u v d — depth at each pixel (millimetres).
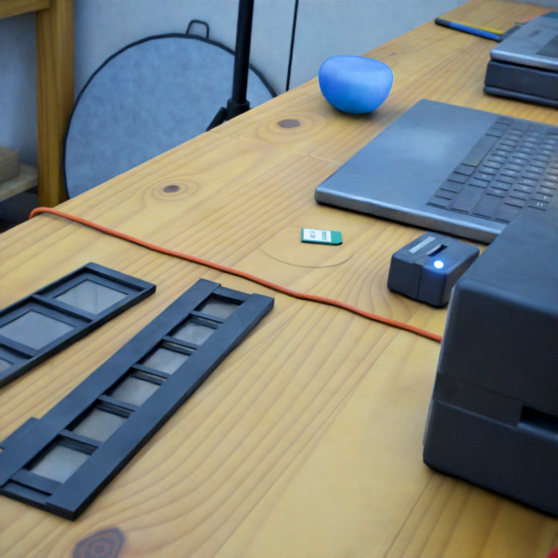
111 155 2223
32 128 2400
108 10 2183
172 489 501
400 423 571
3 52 2353
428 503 510
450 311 491
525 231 541
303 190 879
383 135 986
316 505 500
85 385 565
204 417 559
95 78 2209
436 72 1289
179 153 933
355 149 990
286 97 1127
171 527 476
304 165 936
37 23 2168
